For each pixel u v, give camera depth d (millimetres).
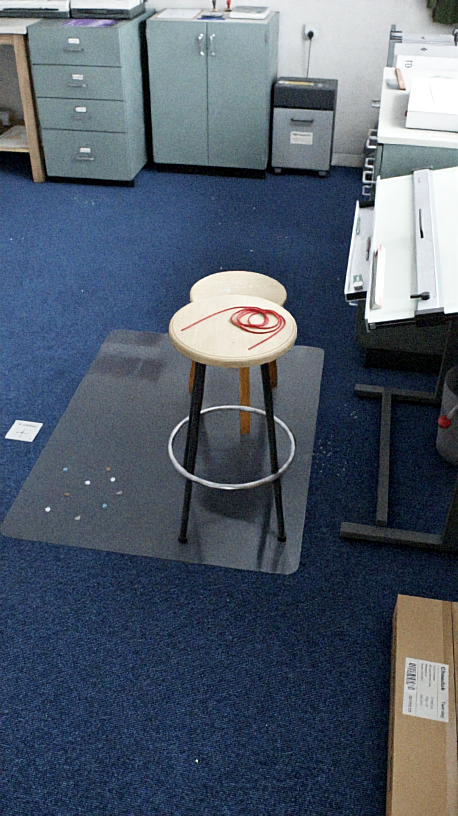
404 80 2935
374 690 1778
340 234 3891
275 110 4335
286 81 4337
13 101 4918
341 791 1581
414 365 2848
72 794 1575
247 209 4159
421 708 1625
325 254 3697
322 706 1745
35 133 4322
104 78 4012
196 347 1802
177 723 1710
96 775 1609
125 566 2090
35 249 3746
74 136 4246
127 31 3965
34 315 3213
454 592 2015
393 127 2414
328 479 2380
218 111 4287
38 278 3491
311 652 1865
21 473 2400
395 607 1901
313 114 4306
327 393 2754
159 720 1716
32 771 1615
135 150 4368
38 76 4073
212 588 2028
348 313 3227
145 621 1940
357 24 4238
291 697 1764
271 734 1688
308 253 3706
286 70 4470
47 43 3954
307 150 4440
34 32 3931
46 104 4162
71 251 3725
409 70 3078
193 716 1724
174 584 2039
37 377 2836
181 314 1929
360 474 2398
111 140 4219
